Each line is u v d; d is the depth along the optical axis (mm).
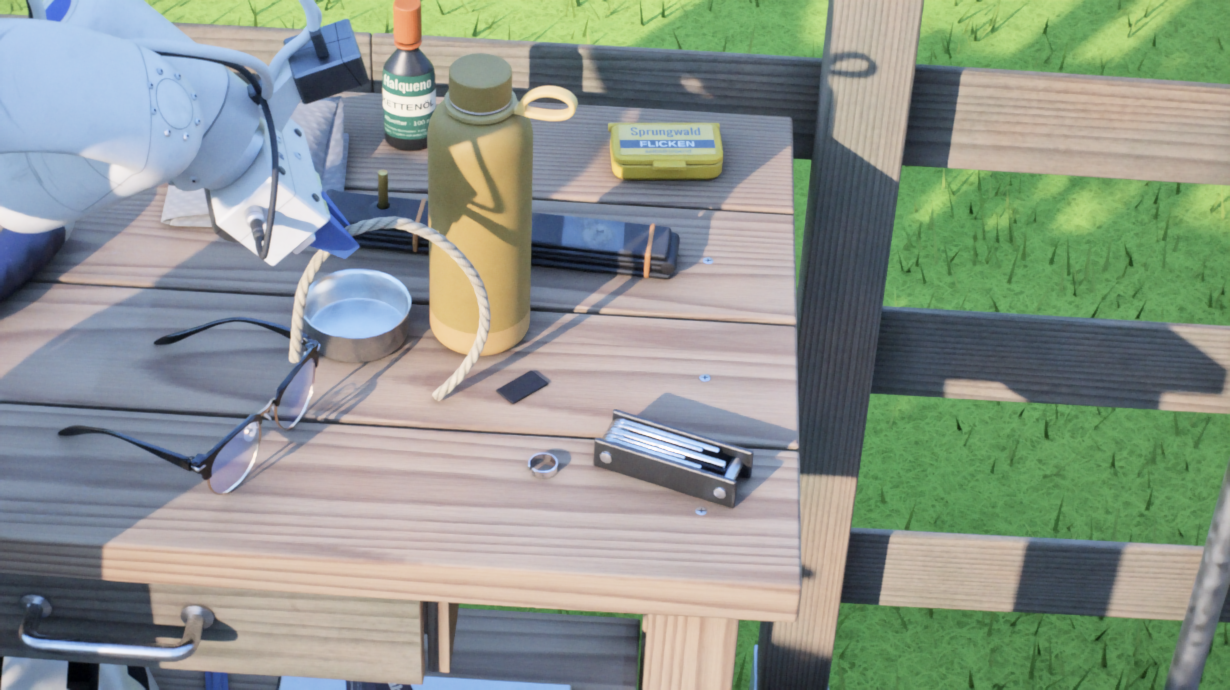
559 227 1696
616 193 1772
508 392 1586
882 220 1938
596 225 1700
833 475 2124
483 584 1466
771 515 1505
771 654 2280
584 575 1458
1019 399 2148
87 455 1522
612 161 1783
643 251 1680
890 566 2293
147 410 1564
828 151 1897
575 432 1561
